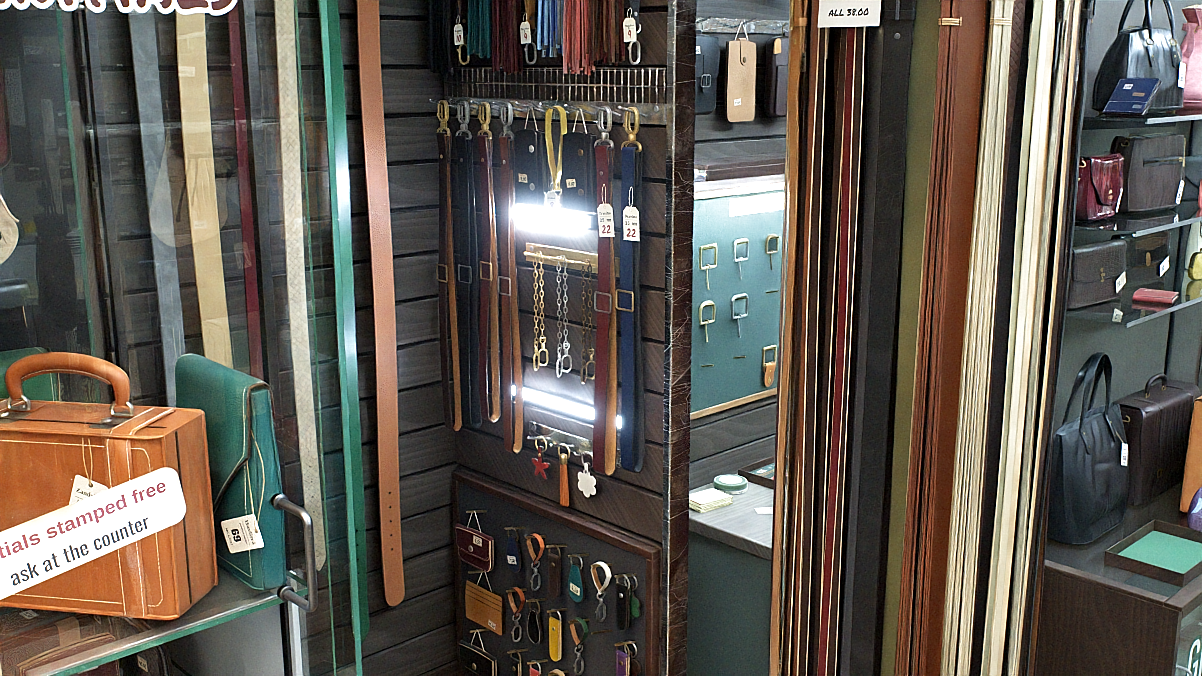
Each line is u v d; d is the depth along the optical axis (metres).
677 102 1.583
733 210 2.495
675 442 1.693
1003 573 1.552
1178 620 2.713
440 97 1.949
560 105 1.738
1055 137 1.446
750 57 2.419
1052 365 1.536
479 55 1.808
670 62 1.571
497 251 1.909
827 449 1.596
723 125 2.448
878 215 1.457
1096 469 3.056
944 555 1.550
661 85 1.588
